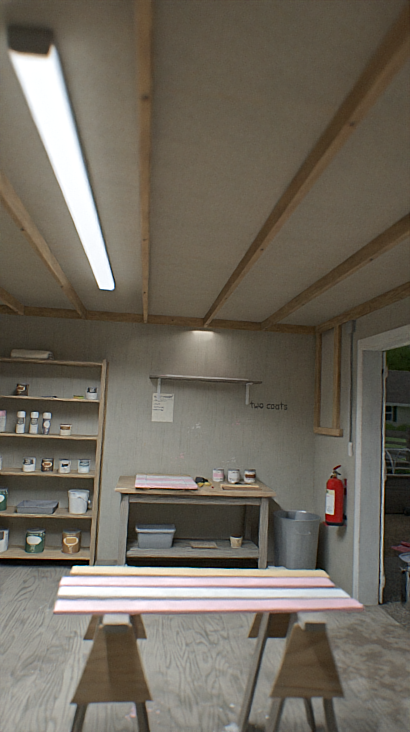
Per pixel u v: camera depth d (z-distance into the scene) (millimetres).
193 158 1749
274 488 4754
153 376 4489
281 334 4907
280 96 1379
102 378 4328
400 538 5802
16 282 3692
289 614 2275
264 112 1458
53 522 4470
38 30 1164
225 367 4805
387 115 1440
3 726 2085
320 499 4604
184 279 3392
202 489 4007
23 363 4568
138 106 1319
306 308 4128
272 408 4824
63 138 1536
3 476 4453
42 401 4558
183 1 1066
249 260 2638
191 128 1561
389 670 2718
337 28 1121
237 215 2242
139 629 2191
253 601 1875
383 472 3786
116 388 4654
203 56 1235
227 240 2578
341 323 4264
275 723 1776
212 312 4108
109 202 2163
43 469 4292
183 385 4737
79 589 1911
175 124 1542
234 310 4350
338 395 4273
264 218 2262
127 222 2390
